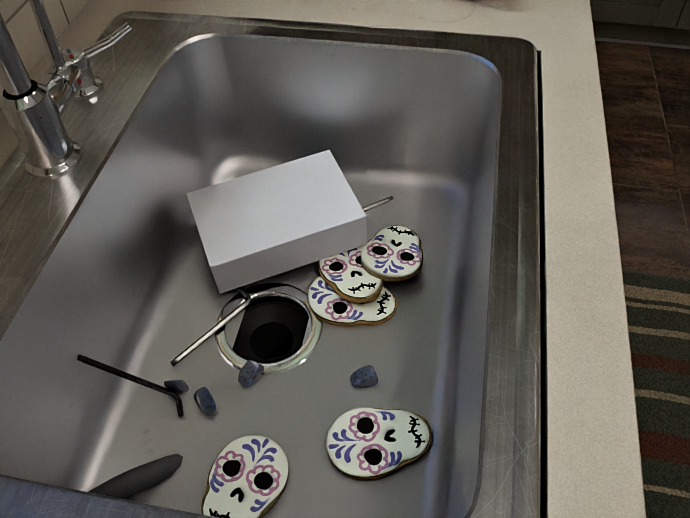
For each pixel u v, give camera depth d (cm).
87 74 66.1
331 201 74.4
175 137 75.3
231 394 66.4
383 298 72.3
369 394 65.8
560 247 52.9
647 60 223.6
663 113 205.0
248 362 66.6
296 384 67.0
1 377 49.2
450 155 81.1
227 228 72.6
